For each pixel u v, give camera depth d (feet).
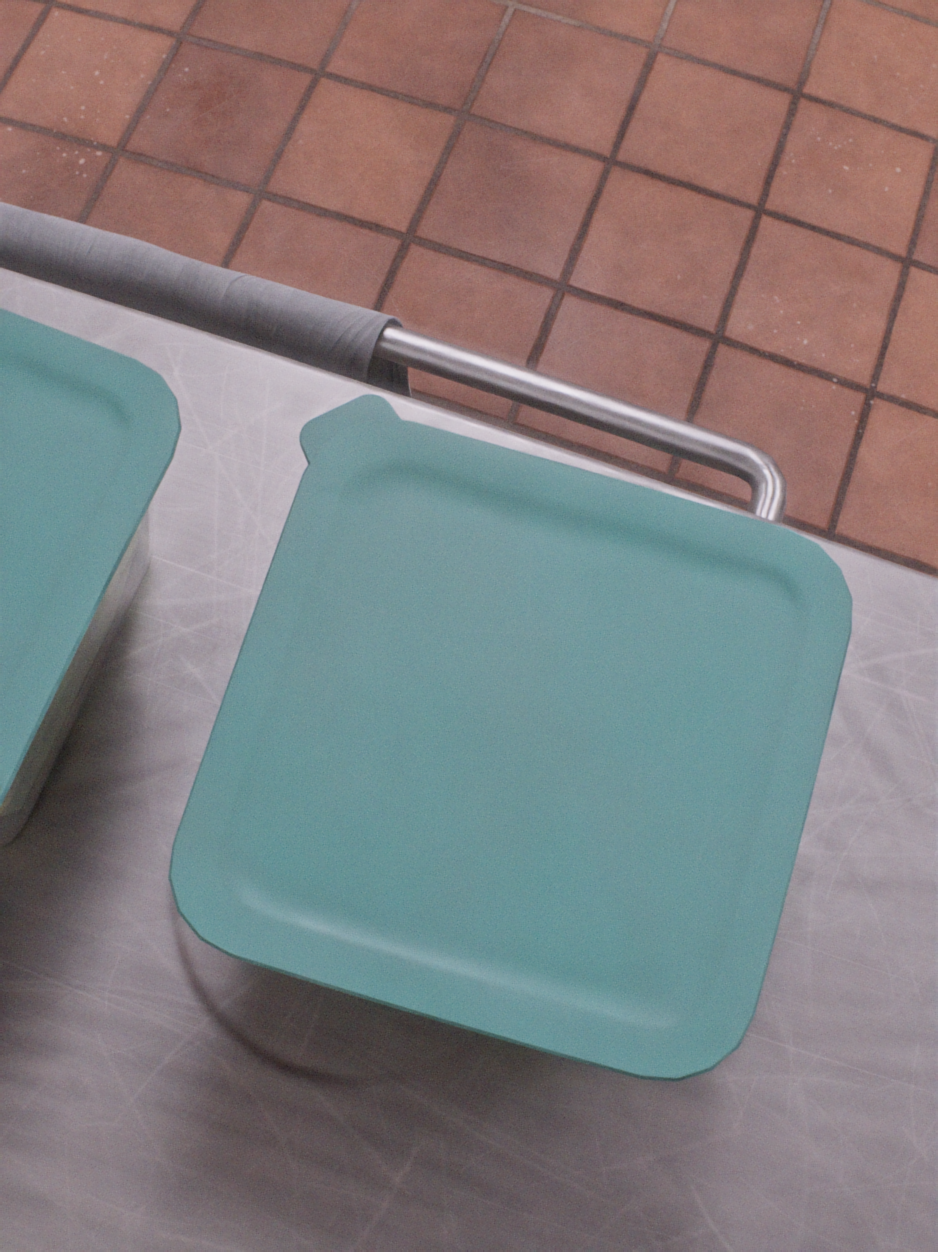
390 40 6.152
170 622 2.332
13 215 2.687
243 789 1.905
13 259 2.704
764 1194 2.115
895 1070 2.167
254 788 1.910
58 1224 2.079
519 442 2.426
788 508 5.612
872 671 2.335
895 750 2.301
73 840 2.236
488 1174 2.117
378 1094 2.146
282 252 5.860
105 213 5.897
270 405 2.435
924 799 2.281
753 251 5.909
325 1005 2.179
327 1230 2.089
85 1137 2.116
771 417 5.712
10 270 2.731
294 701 1.942
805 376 5.763
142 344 2.461
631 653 1.970
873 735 2.307
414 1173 2.115
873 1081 2.162
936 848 2.260
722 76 6.141
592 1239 2.094
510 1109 2.144
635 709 1.950
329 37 6.151
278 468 2.405
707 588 1.996
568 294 5.834
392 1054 2.162
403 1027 2.173
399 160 5.987
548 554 2.004
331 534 2.001
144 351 2.457
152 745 2.279
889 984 2.203
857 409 5.731
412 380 5.719
